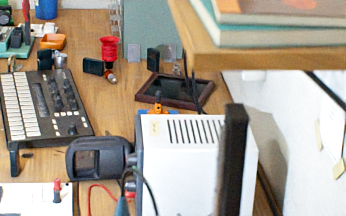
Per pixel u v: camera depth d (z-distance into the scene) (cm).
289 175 138.4
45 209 137.0
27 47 205.5
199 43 75.4
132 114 176.5
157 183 132.8
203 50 73.7
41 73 189.9
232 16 75.0
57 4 232.0
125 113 176.8
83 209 140.6
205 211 135.9
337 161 111.6
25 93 179.1
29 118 167.5
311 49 75.3
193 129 137.4
